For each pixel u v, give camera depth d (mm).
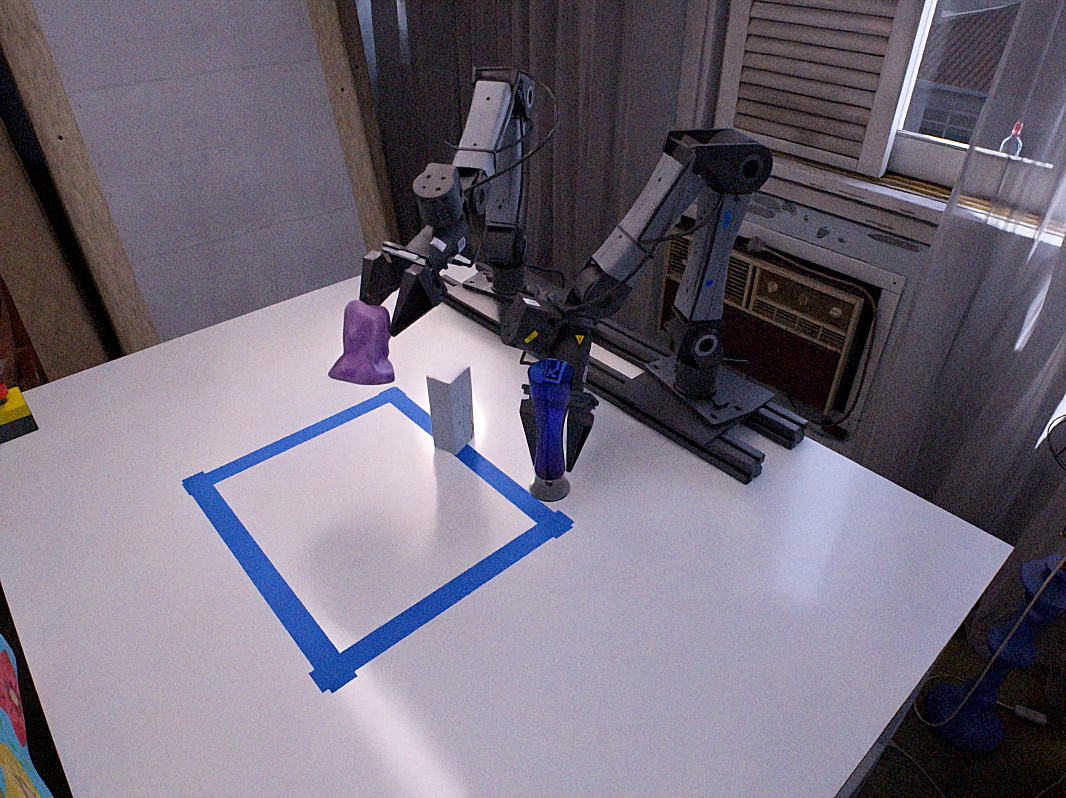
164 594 870
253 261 2111
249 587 881
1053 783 1362
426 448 1103
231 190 2020
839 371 1835
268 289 2159
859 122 1641
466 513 989
